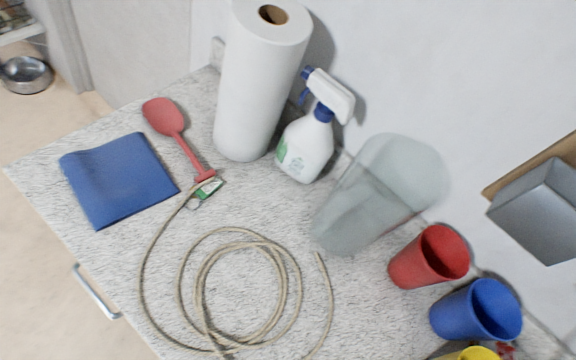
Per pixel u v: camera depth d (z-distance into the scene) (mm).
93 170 582
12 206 1383
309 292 581
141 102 685
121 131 643
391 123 561
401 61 491
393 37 480
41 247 1337
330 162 687
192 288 539
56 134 1578
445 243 584
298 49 464
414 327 596
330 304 574
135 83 1357
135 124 657
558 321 558
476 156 495
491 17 391
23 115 1584
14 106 1595
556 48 368
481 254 587
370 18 487
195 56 832
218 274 559
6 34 1389
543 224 403
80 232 539
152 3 971
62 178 573
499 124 450
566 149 400
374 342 567
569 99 385
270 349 524
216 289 547
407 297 620
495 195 489
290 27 461
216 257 566
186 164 642
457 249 568
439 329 582
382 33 487
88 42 1448
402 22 460
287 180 679
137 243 552
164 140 656
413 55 475
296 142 600
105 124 642
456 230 594
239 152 643
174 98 709
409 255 561
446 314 560
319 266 608
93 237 540
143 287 523
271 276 579
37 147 1527
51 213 542
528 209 405
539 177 393
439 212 597
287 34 452
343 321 571
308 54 597
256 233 609
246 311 542
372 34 498
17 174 559
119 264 530
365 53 522
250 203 635
